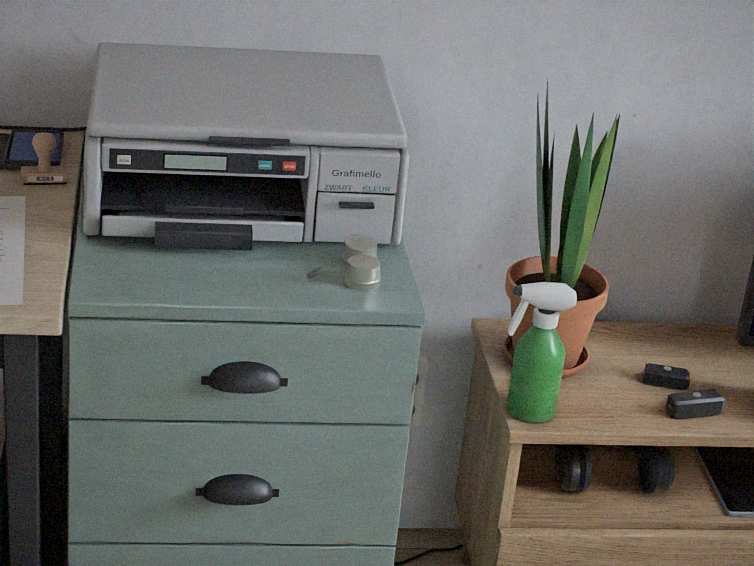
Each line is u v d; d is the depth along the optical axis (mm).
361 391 1967
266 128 1990
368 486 2035
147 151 1968
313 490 2029
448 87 2397
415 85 2390
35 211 2077
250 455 1995
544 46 2381
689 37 2397
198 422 1968
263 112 2036
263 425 1976
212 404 1955
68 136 2303
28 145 2228
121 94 2050
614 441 2266
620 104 2438
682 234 2555
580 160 2310
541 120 2437
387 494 2044
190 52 2210
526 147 2456
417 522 2773
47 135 2128
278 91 2106
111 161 1970
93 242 2013
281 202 2054
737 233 2564
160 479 1999
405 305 1934
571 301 2201
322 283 1966
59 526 2578
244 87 2108
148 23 2305
